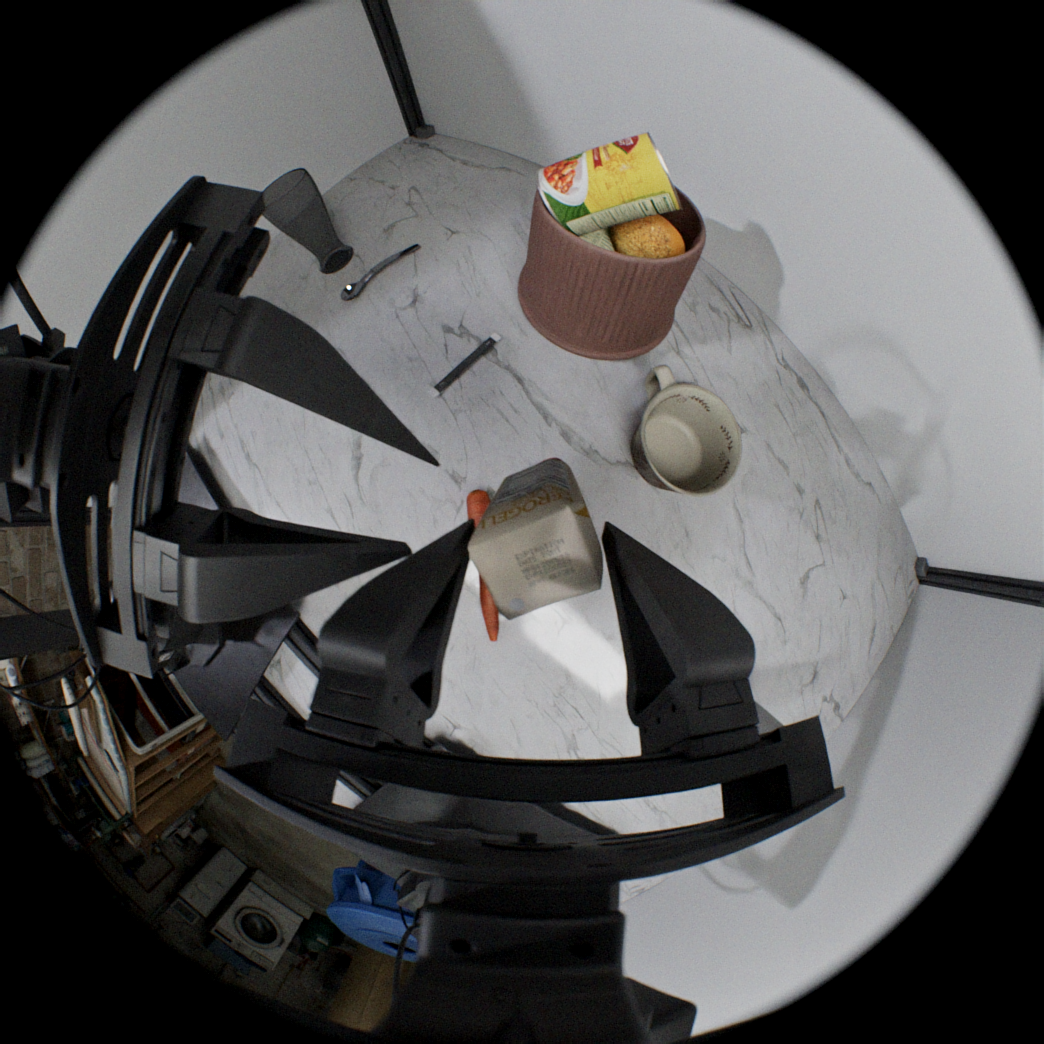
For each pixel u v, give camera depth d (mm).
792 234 221
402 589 90
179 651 365
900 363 212
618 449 380
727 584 376
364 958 664
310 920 1145
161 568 61
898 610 357
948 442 192
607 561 132
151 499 59
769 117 98
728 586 376
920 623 308
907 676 280
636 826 381
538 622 385
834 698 366
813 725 53
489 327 385
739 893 239
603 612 382
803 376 367
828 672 367
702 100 129
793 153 121
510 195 383
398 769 56
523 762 61
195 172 154
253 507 401
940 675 206
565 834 349
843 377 324
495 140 359
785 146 120
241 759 51
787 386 369
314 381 72
